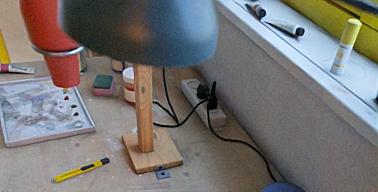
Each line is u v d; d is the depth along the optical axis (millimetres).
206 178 841
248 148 949
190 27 284
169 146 882
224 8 894
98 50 274
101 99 1028
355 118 578
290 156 853
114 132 923
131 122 965
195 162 878
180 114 1025
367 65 727
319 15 863
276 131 884
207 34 301
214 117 973
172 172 841
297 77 691
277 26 812
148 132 813
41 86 1022
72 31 277
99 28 265
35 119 906
